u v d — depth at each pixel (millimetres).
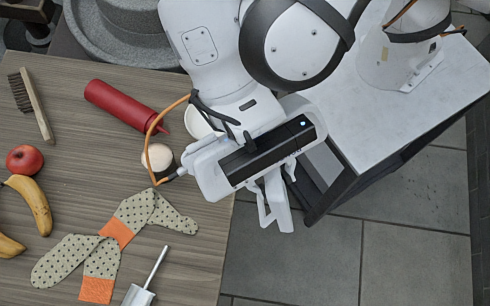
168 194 825
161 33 973
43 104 892
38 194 769
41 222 768
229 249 1498
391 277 1470
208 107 449
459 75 968
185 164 526
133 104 835
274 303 1438
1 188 825
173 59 966
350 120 924
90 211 811
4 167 840
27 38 1479
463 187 1592
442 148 1648
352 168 895
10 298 753
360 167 885
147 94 904
